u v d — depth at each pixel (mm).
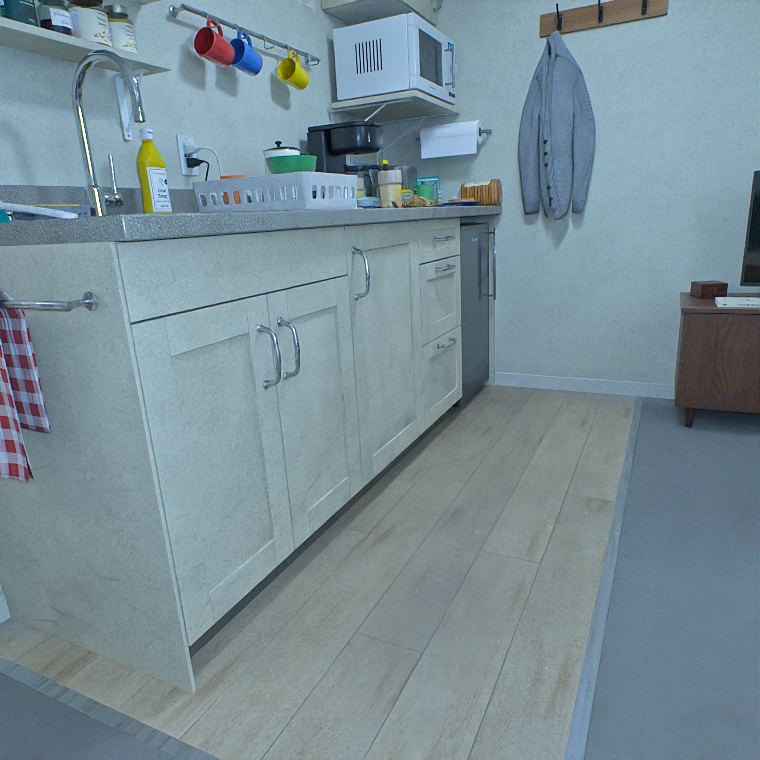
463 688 1106
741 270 2404
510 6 2507
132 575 1107
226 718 1067
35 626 1339
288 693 1116
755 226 2172
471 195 2666
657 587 1365
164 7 1654
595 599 1335
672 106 2351
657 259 2530
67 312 973
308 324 1406
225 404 1159
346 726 1037
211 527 1150
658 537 1569
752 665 1123
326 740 1011
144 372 961
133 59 1401
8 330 1005
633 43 2349
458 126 2630
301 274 1349
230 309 1139
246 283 1175
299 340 1377
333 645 1235
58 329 997
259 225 1143
